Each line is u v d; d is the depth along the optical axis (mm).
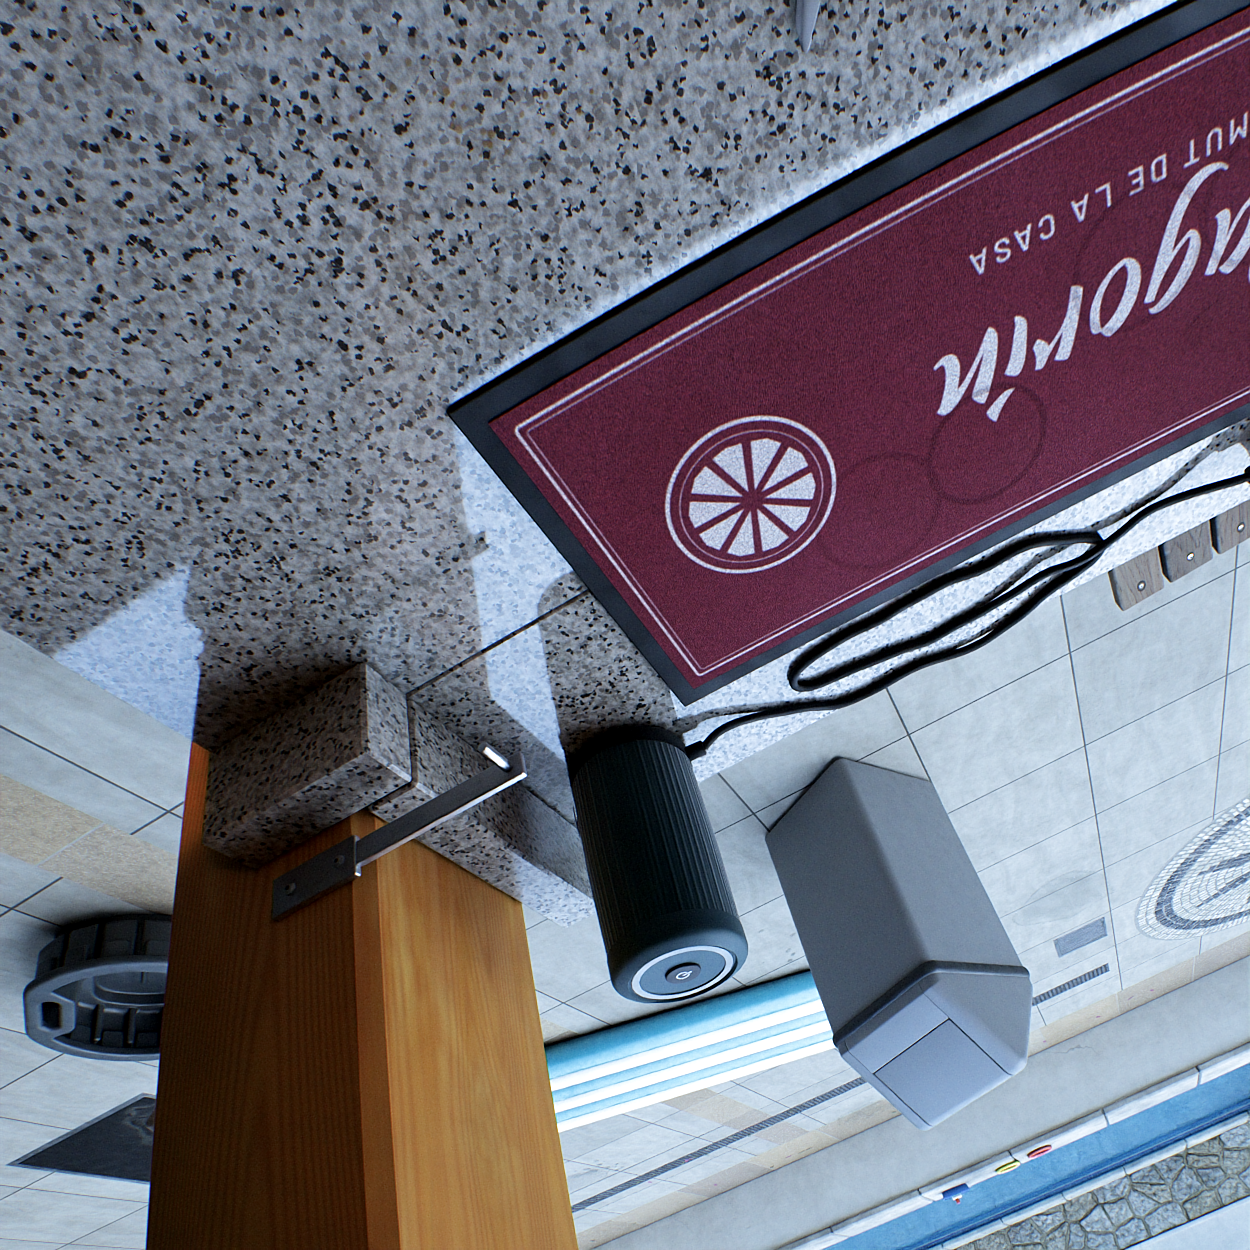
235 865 455
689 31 280
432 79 269
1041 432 455
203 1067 398
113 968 1709
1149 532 548
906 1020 1905
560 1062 2914
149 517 347
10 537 333
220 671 414
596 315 344
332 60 256
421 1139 368
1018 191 352
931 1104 1978
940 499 469
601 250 326
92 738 1463
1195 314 426
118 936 1755
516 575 428
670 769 522
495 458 374
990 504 483
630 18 272
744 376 380
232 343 309
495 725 501
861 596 508
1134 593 1033
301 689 438
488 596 432
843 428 416
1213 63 333
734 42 286
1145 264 396
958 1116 5137
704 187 320
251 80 253
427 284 316
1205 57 330
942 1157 5065
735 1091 3963
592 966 2646
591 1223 5023
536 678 484
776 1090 4137
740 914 2682
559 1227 429
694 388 377
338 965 396
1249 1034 4790
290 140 268
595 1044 2943
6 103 236
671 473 407
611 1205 4845
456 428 362
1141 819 3063
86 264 274
